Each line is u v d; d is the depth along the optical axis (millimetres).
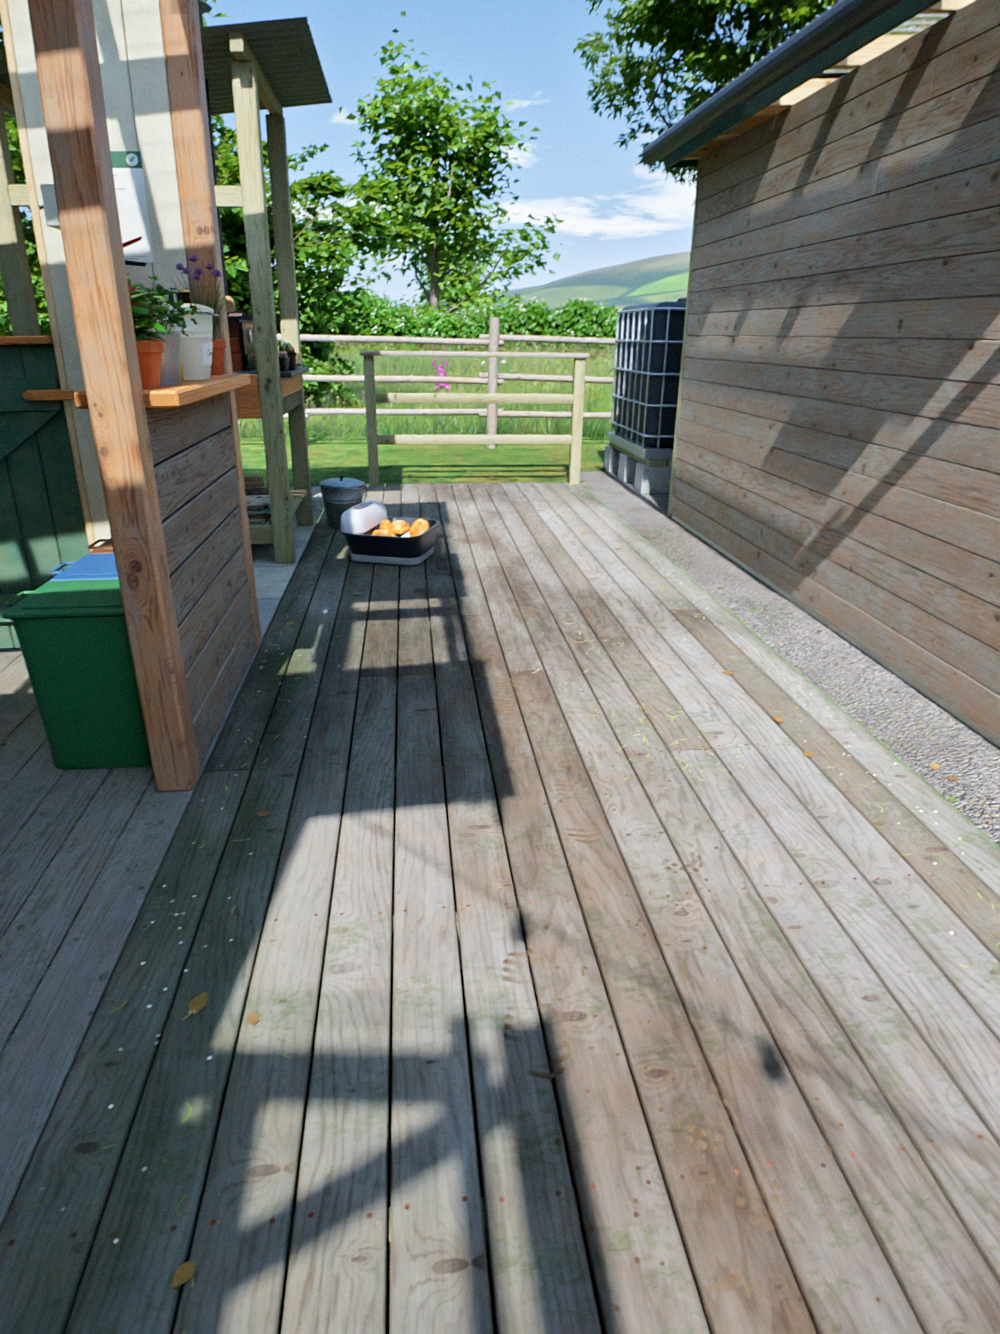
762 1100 1185
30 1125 1120
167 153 2239
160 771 1942
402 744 2220
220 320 2351
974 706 2322
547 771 2094
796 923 1556
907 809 1949
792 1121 1152
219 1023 1307
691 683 2639
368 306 28480
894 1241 989
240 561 2639
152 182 2263
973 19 2170
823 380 3113
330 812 1899
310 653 2839
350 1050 1264
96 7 2082
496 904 1600
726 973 1429
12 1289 918
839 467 3049
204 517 2186
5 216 3212
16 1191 1035
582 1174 1075
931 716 2431
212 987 1380
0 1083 1183
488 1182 1064
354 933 1515
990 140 2143
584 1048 1273
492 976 1418
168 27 2121
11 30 2079
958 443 2349
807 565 3305
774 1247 985
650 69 20769
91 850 1737
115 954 1445
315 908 1580
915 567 2583
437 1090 1197
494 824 1863
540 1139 1124
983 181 2180
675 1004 1362
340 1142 1115
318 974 1416
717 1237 997
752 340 3742
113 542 1716
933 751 2221
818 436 3173
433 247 35487
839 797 1990
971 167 2227
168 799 1935
